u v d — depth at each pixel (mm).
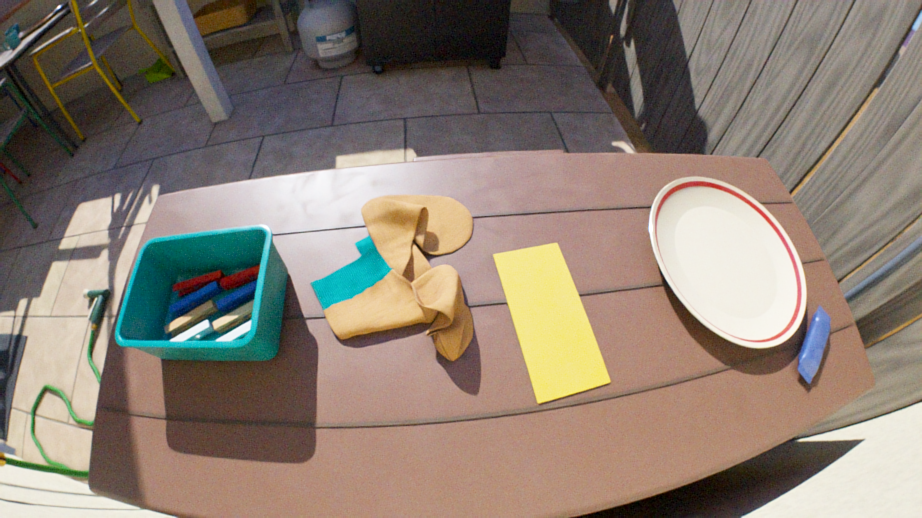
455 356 362
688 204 465
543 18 1976
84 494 527
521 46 1751
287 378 354
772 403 321
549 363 361
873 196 413
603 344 373
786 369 340
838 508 187
